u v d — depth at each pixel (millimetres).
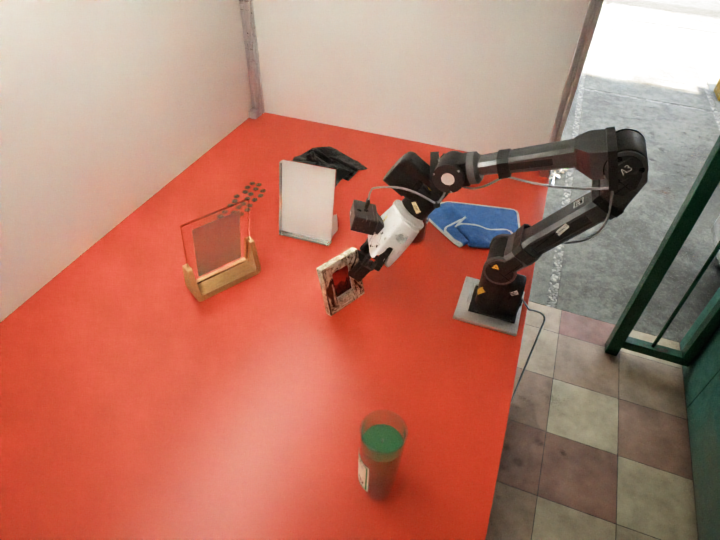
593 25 1153
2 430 802
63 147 1013
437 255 1149
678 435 1761
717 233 2365
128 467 762
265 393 867
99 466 762
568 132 3511
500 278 921
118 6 1047
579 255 2503
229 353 931
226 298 1037
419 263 1128
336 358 926
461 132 1480
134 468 761
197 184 1357
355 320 997
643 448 1723
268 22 1482
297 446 794
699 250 2548
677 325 2157
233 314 1004
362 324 989
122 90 1121
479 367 915
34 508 711
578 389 1906
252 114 1646
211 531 695
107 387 869
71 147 1031
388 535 695
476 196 1333
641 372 1968
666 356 1935
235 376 892
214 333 966
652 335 2113
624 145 709
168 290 1052
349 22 1393
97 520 702
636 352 2043
